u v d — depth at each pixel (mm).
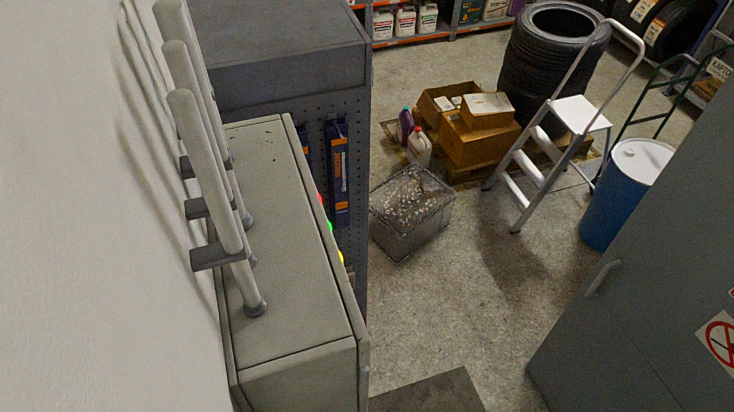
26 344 173
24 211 194
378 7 4770
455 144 3314
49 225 213
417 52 4661
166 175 522
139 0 651
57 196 229
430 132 3649
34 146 218
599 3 4566
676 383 1564
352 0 4153
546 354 2322
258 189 805
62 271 215
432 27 4643
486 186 3399
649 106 4113
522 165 3064
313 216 770
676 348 1524
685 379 1524
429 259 3043
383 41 4582
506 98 3280
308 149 1306
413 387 2502
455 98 3776
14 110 208
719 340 1364
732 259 1268
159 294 369
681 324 1481
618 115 4030
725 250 1280
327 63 1201
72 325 211
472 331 2718
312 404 727
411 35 4639
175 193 549
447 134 3394
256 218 763
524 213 3055
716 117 1218
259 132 902
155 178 460
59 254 216
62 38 295
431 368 2573
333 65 1211
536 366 2450
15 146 201
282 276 691
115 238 298
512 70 3337
